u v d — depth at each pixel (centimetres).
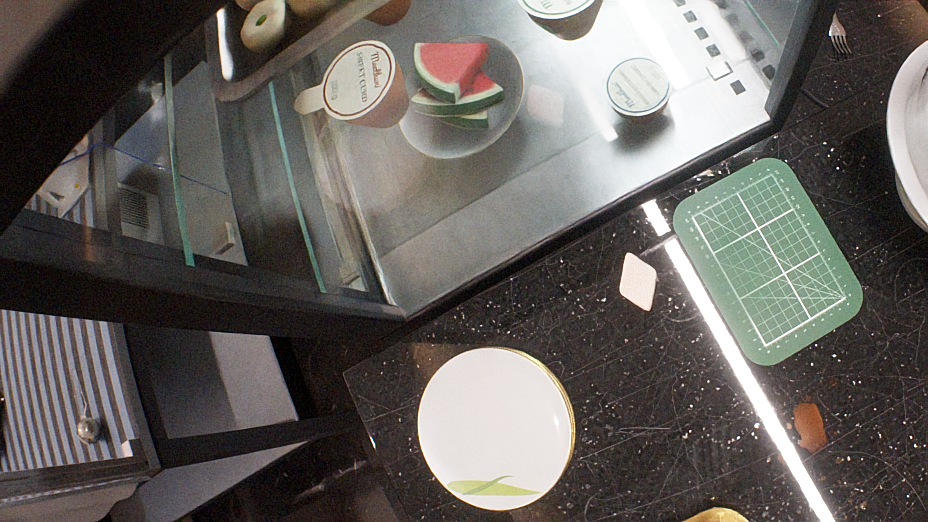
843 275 49.1
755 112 59.4
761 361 47.5
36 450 54.4
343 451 128.4
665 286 49.0
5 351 57.7
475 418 44.2
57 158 11.3
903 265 49.7
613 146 58.4
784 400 47.1
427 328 47.8
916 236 50.3
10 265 12.2
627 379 47.3
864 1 82.8
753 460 46.0
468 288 55.8
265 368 109.8
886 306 48.9
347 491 126.2
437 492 44.8
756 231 49.8
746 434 46.5
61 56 9.0
